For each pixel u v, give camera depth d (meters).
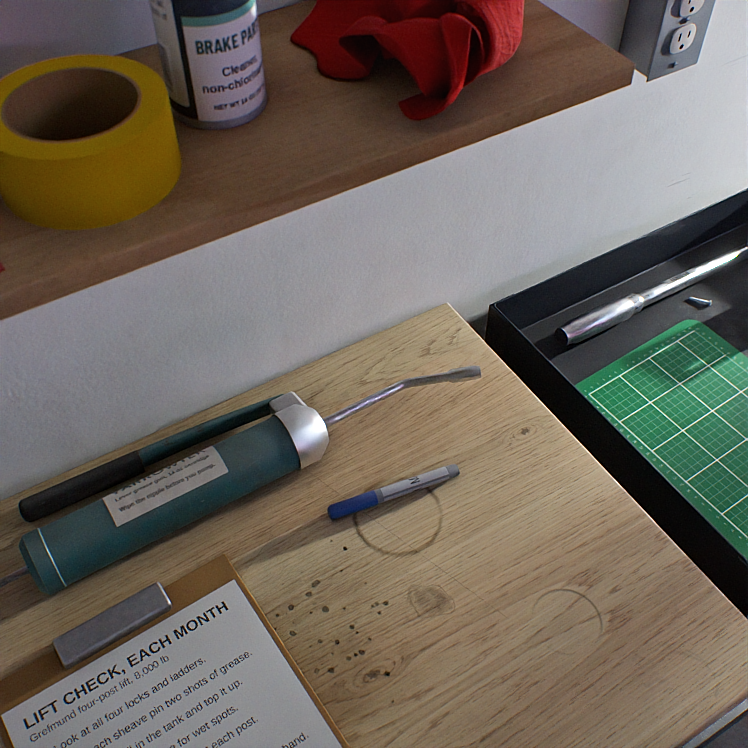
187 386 0.921
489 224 1.016
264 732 0.717
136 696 0.736
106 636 0.759
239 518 0.854
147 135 0.500
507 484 0.881
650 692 0.745
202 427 0.898
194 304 0.850
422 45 0.556
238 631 0.774
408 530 0.846
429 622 0.785
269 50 0.648
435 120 0.590
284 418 0.860
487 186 0.970
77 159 0.481
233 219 0.531
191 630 0.774
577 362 1.079
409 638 0.775
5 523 0.849
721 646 0.772
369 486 0.879
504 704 0.738
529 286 1.146
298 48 0.650
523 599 0.800
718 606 0.796
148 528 0.800
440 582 0.810
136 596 0.783
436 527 0.848
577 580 0.813
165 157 0.524
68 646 0.753
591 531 0.847
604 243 1.176
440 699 0.740
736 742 1.600
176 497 0.808
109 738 0.714
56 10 0.604
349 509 0.847
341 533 0.843
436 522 0.852
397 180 0.889
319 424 0.867
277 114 0.594
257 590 0.804
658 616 0.790
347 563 0.822
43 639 0.773
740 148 1.204
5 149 0.484
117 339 0.827
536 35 0.665
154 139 0.507
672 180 1.165
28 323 0.761
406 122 0.588
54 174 0.486
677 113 1.072
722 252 1.213
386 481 0.883
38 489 0.875
